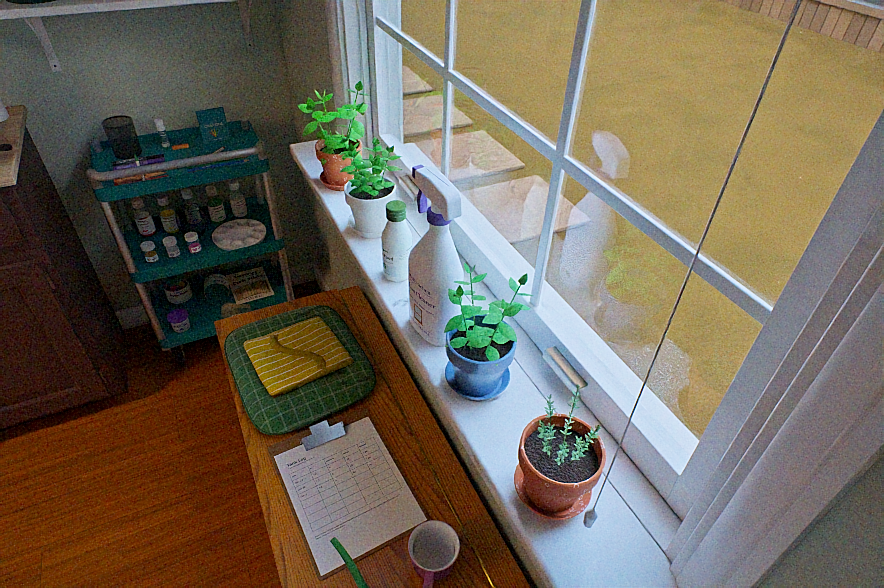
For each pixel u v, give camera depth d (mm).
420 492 1141
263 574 1451
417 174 735
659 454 669
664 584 606
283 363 1324
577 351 790
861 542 409
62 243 1596
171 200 1900
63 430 1760
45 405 1659
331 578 1008
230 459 1701
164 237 1823
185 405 1847
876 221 342
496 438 740
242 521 1556
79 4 1308
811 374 398
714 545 532
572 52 627
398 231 916
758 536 476
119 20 1539
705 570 552
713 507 528
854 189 392
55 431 1756
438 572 968
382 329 1493
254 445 1211
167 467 1674
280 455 1189
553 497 624
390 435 1242
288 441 1218
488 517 1105
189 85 1713
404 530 1076
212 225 1883
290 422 1222
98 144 1649
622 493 686
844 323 367
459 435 757
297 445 1211
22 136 1430
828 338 380
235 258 1765
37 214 1437
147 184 1511
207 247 1790
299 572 1014
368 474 1163
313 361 1332
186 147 1696
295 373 1301
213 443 1742
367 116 1290
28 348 1531
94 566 1453
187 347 2043
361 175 995
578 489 599
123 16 1538
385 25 1098
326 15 1201
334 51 1223
